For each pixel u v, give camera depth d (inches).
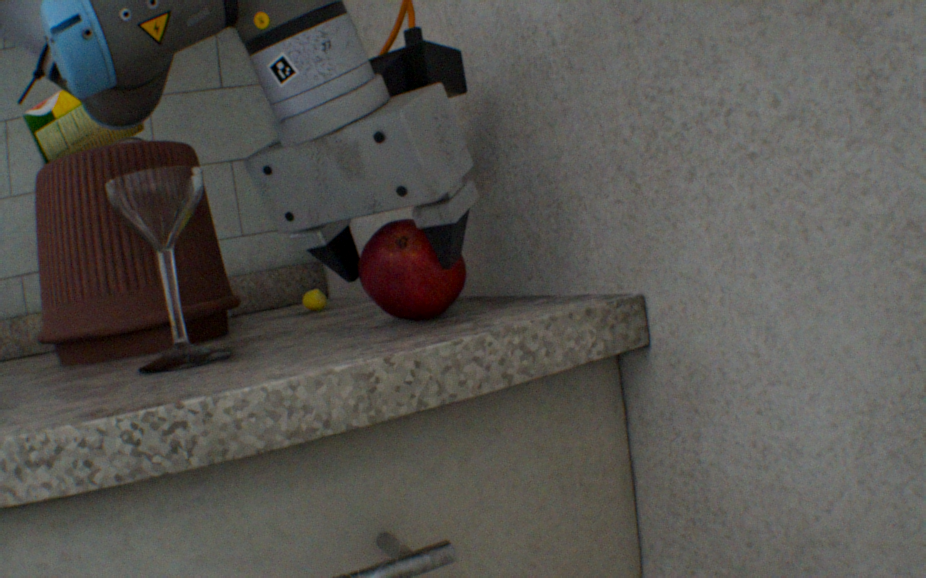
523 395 15.41
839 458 11.30
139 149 21.21
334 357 13.63
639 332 15.46
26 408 12.51
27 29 14.57
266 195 16.81
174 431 10.92
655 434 15.97
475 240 21.99
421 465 14.24
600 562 16.36
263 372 13.07
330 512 13.32
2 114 29.13
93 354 20.61
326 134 14.75
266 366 13.86
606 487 16.45
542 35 17.08
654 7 13.55
